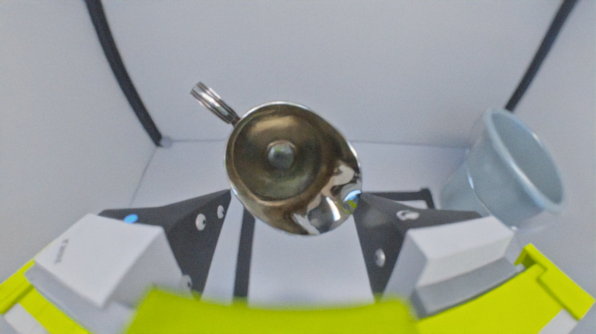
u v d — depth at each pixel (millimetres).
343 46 367
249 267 374
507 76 348
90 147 301
